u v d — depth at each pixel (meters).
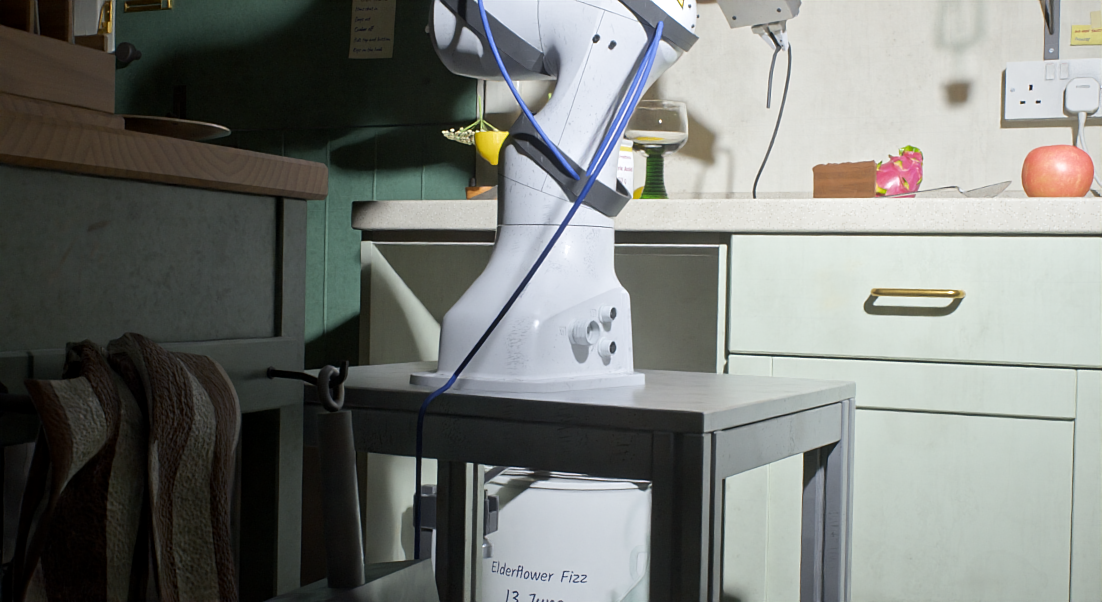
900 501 1.543
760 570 1.601
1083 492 1.459
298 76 2.540
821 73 2.147
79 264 0.768
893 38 2.104
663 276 2.222
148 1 2.670
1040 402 1.476
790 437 1.109
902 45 2.098
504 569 1.974
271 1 2.563
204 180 0.855
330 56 2.512
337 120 2.507
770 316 1.595
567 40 1.154
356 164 2.491
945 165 2.072
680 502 0.949
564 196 1.159
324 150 2.518
